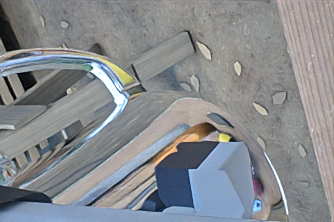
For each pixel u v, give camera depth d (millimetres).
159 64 1544
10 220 81
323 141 427
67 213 81
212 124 149
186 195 114
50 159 142
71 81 1764
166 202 117
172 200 116
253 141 153
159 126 147
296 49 401
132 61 1510
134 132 145
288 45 404
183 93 162
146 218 76
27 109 1417
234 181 116
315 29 383
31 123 1380
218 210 91
